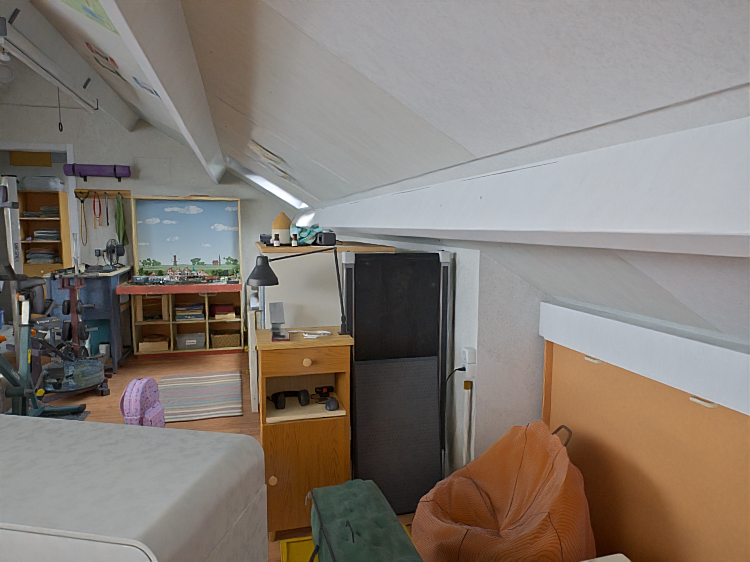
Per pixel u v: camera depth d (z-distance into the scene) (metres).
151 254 5.288
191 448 1.016
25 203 6.830
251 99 1.882
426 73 0.955
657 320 1.716
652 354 1.661
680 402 1.615
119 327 4.717
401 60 0.961
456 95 0.972
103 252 5.140
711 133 0.665
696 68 0.588
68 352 3.691
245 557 0.993
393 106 1.196
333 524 1.432
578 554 1.595
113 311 4.481
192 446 1.025
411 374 2.359
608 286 1.628
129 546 0.724
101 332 4.796
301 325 2.354
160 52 1.392
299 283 2.330
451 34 0.792
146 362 4.921
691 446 1.579
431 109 1.095
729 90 0.602
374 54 0.999
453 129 1.131
